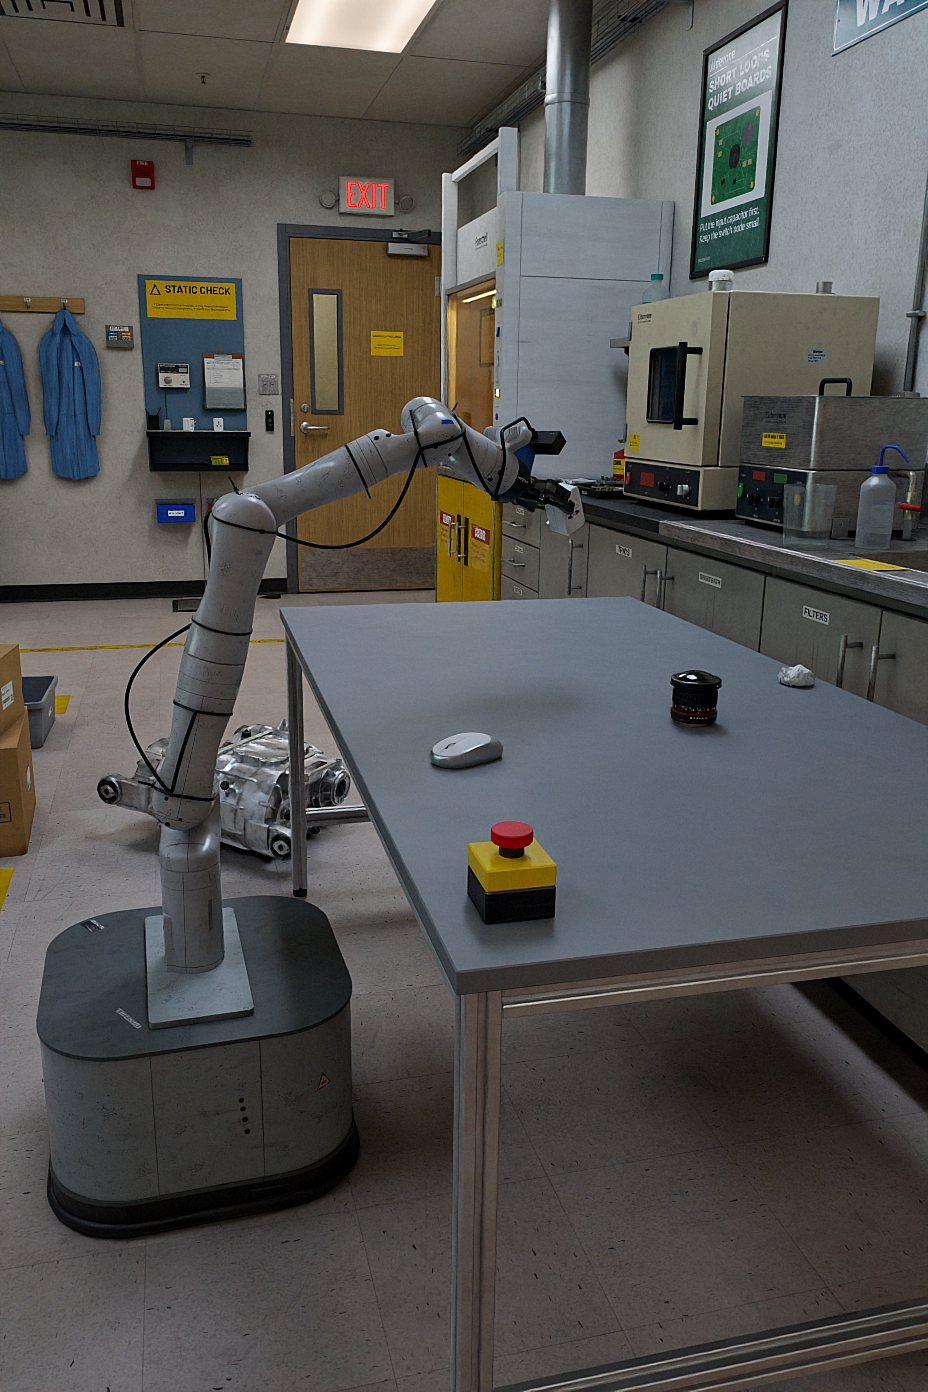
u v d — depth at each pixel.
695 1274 1.531
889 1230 1.617
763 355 2.700
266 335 6.458
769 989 2.282
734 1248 1.579
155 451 6.452
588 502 3.203
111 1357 1.386
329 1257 1.552
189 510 6.471
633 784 1.381
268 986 1.692
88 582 6.553
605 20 4.511
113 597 6.607
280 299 6.416
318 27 4.753
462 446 1.658
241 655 1.596
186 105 6.039
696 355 2.728
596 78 4.634
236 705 4.350
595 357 4.057
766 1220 1.634
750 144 3.458
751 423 2.579
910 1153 1.785
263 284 6.383
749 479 2.598
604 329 4.039
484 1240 1.011
